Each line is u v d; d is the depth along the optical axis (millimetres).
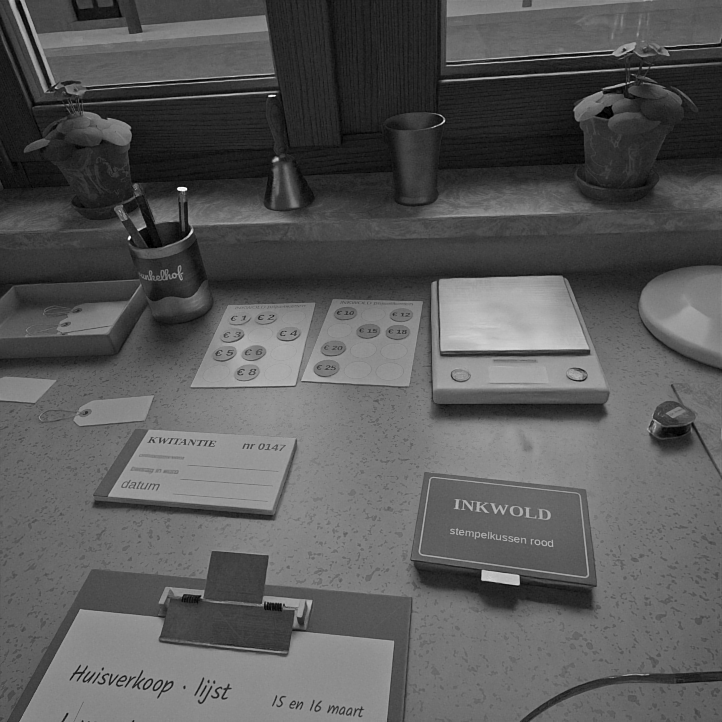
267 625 359
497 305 590
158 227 658
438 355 541
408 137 629
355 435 496
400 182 674
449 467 459
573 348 524
